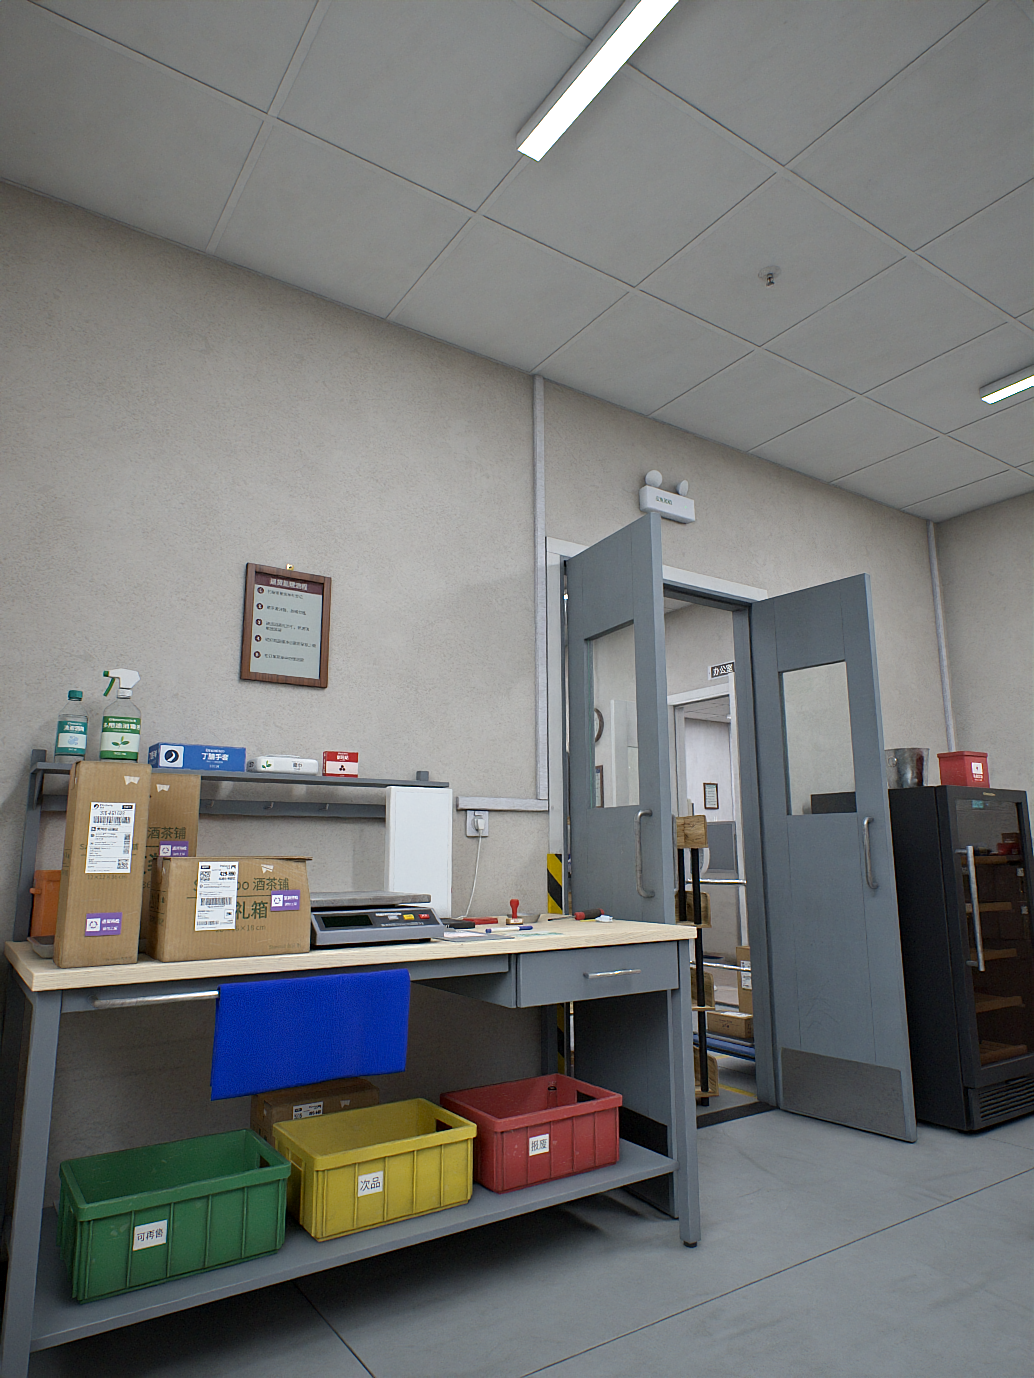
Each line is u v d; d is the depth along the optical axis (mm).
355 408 2839
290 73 2017
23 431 2266
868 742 3284
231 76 2028
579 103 2048
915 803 3348
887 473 4168
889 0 1854
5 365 2267
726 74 2029
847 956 3249
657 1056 2503
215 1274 1669
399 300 2850
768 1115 3332
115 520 2361
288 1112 2125
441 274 2723
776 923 3496
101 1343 1794
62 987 1508
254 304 2695
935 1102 3166
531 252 2626
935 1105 3165
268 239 2565
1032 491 4376
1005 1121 3244
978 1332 1820
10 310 2295
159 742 2173
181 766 2190
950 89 2072
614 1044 2695
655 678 2665
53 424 2310
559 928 2338
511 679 3019
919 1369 1690
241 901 1721
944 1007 3174
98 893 1595
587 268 2693
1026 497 4404
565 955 2124
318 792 2562
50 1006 1511
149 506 2418
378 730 2703
